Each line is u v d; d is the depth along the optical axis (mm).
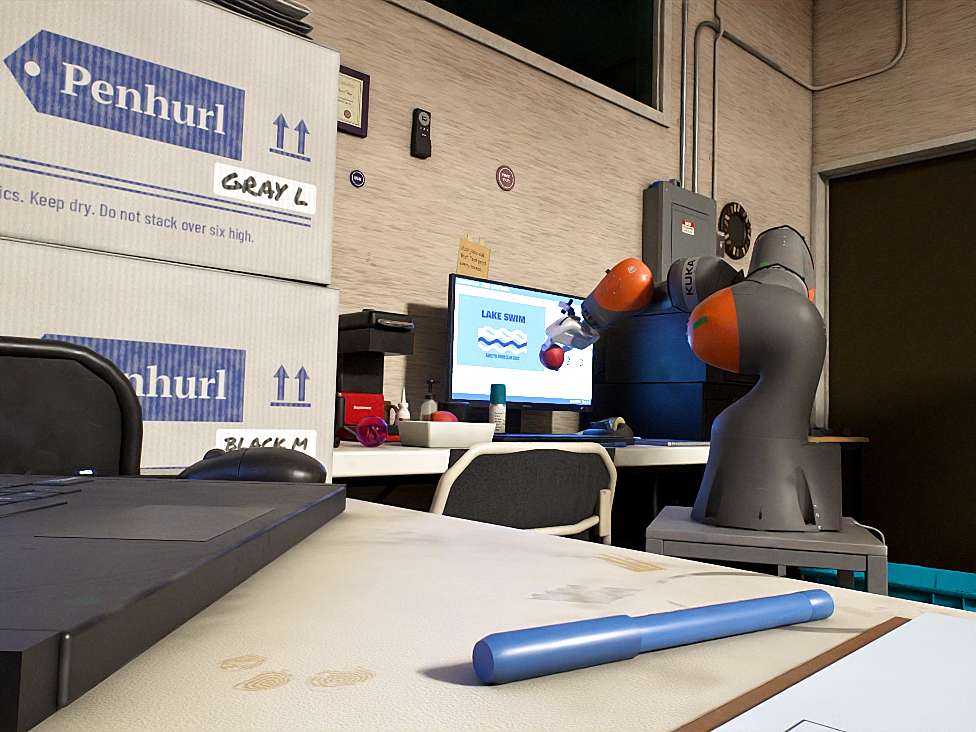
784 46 3733
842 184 3878
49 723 168
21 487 452
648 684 204
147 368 910
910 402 3585
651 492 2198
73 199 864
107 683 193
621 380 2554
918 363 3570
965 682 196
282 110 1029
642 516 2454
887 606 300
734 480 1393
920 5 3563
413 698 189
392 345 1761
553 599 295
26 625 174
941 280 3521
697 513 1444
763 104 3584
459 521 501
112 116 892
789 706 176
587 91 2744
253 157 1002
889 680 196
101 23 888
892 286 3674
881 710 175
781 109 3698
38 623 176
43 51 849
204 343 956
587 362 2437
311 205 1054
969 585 2535
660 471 2006
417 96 2246
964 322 3443
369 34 2141
